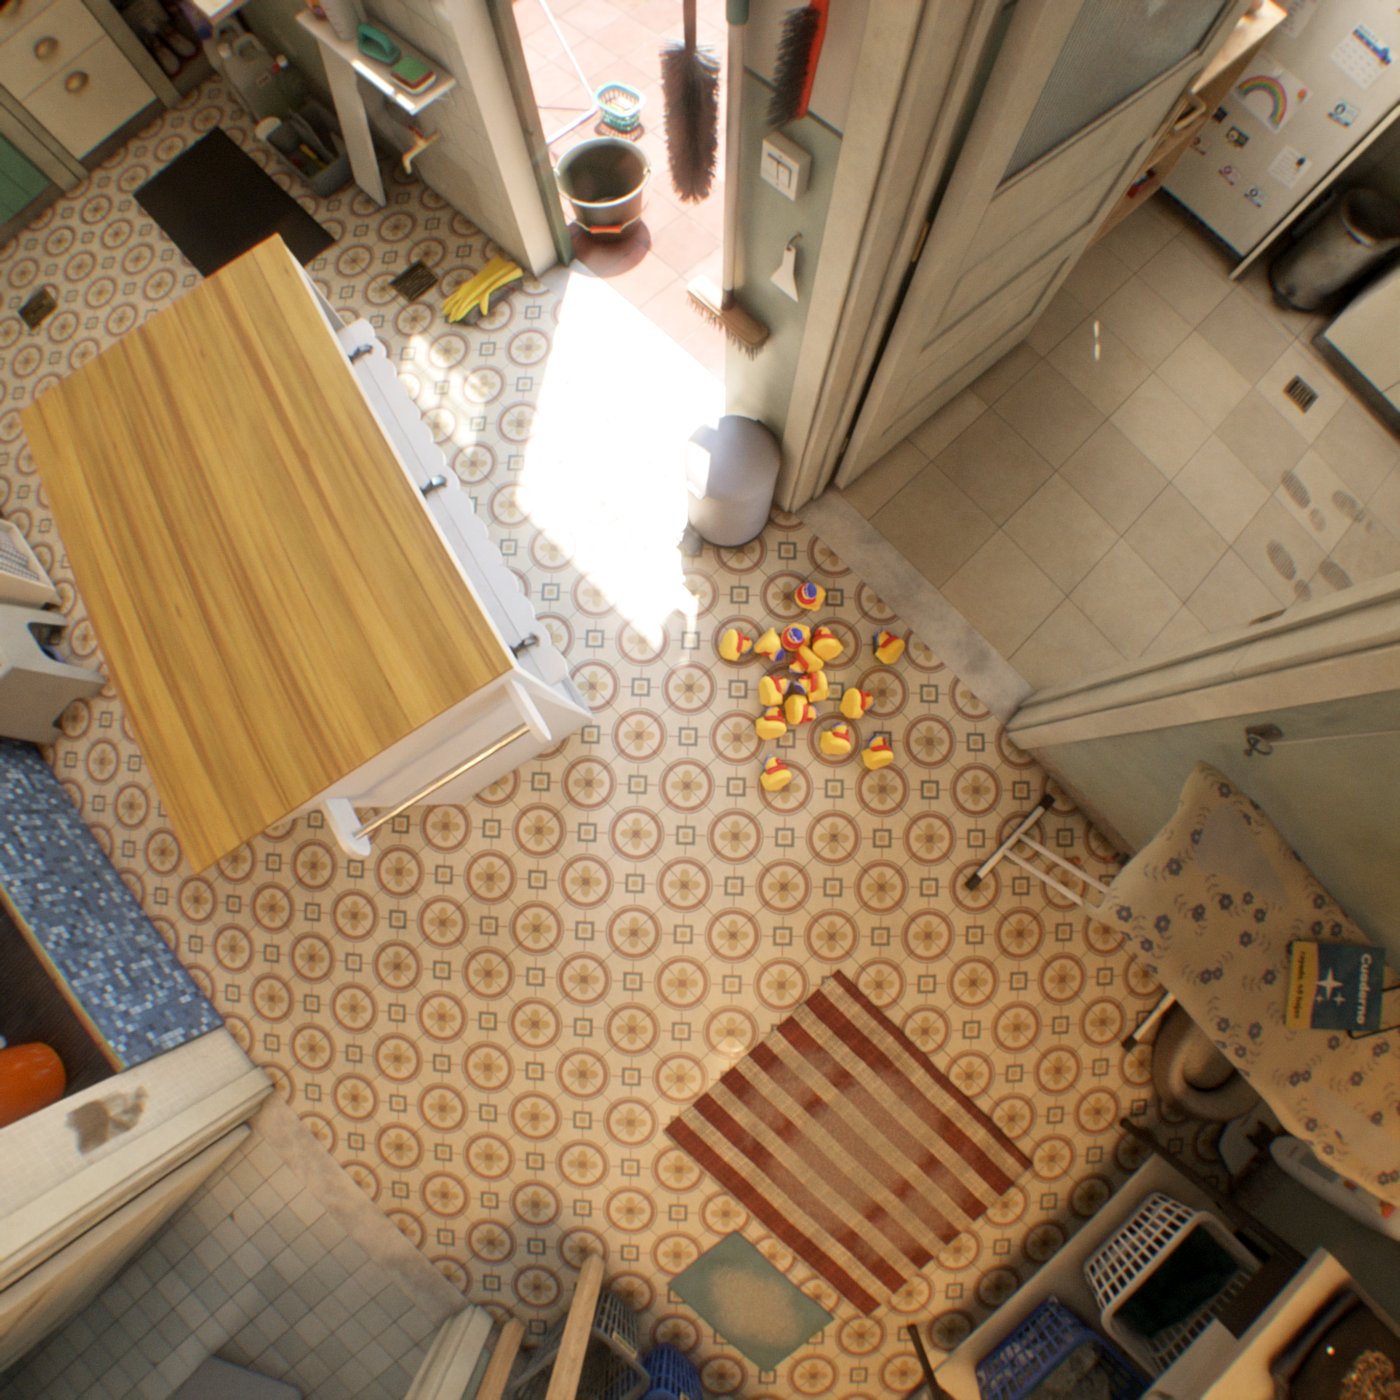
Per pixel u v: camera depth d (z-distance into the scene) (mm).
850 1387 1854
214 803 1160
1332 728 977
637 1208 1932
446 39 1426
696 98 882
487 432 2222
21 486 2221
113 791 2083
